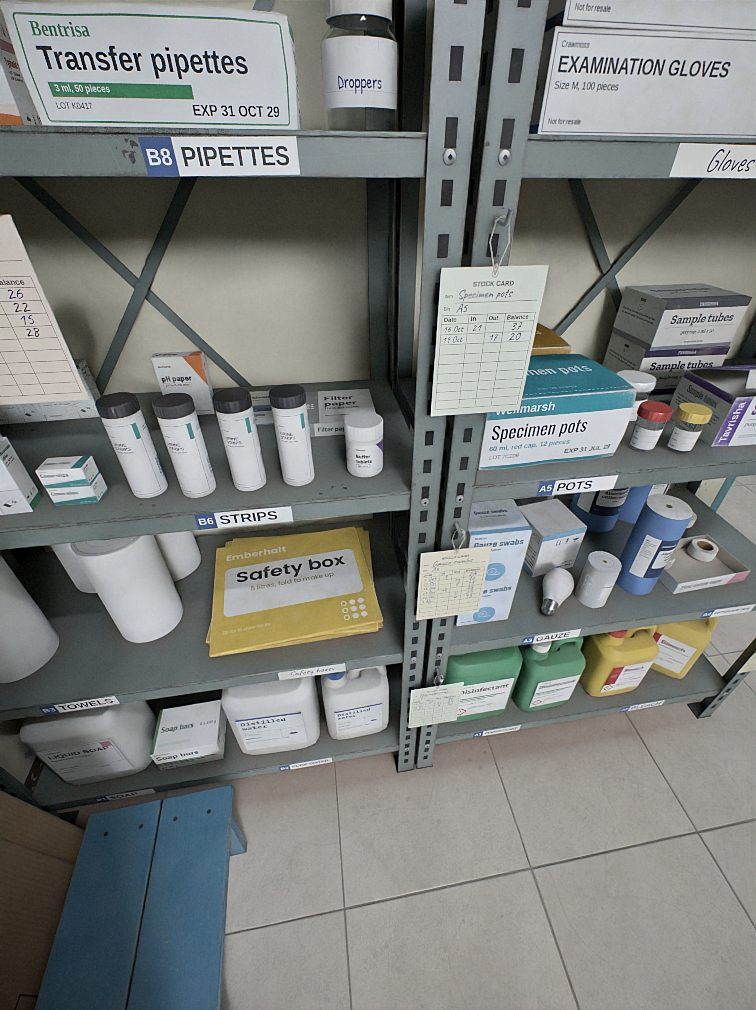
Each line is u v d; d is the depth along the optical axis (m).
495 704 1.034
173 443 0.516
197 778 0.963
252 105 0.360
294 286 0.777
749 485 2.112
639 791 1.073
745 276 0.902
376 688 0.942
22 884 0.762
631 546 0.877
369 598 0.838
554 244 0.805
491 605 0.826
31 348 0.389
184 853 0.785
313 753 1.005
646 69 0.379
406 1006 0.796
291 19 0.585
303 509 0.569
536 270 0.419
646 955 0.849
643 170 0.402
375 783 1.084
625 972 0.831
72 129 0.325
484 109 0.360
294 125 0.371
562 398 0.574
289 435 0.540
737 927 0.881
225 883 0.753
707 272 0.884
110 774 0.943
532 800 1.056
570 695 1.084
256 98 0.357
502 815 1.032
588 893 0.922
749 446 0.679
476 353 0.459
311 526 1.080
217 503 0.557
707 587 0.929
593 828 1.012
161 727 0.975
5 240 0.341
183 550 0.914
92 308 0.746
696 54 0.378
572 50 0.366
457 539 0.642
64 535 0.534
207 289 0.757
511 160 0.377
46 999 0.646
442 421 0.520
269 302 0.785
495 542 0.725
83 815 1.027
